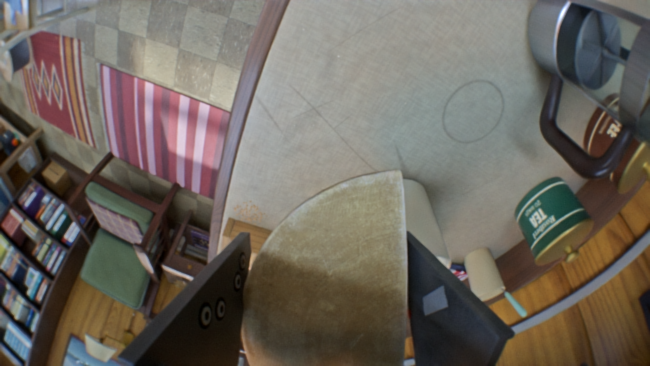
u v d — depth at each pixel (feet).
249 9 2.884
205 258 6.365
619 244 0.567
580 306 0.642
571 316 0.667
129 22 2.744
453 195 0.887
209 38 3.116
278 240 0.288
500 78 0.576
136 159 4.662
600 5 0.215
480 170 0.802
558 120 0.643
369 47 0.554
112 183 4.099
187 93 3.690
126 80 3.404
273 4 0.485
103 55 3.025
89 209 5.096
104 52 2.992
